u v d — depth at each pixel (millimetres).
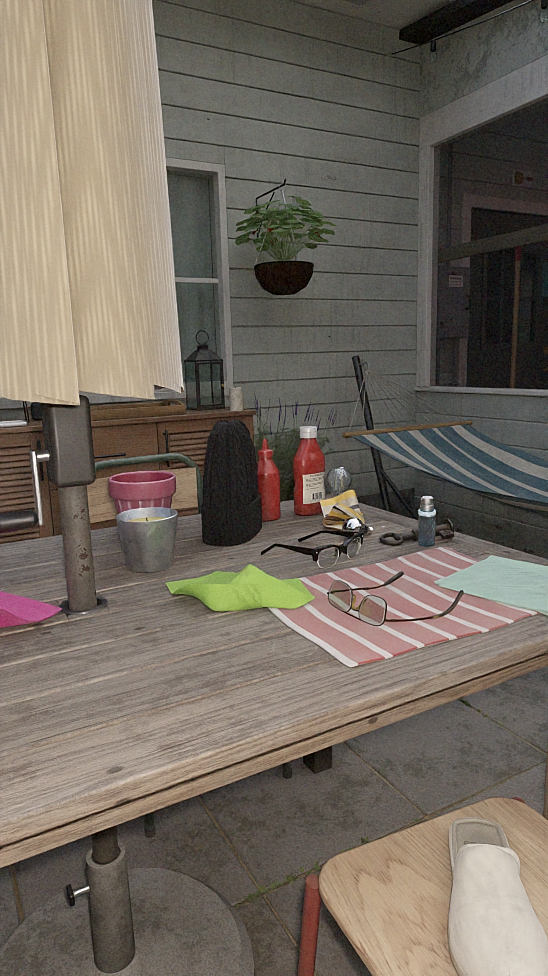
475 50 3430
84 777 571
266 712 666
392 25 3645
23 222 721
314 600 963
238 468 1265
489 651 787
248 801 1623
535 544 3465
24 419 2981
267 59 3343
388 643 813
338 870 819
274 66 3365
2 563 1201
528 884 789
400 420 4138
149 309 845
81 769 582
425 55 3745
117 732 639
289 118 3450
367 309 3883
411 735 1883
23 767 588
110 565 1169
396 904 766
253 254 3473
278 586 939
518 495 2846
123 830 1535
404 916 749
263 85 3353
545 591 959
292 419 3750
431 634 832
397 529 1350
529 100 3180
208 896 1246
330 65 3517
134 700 698
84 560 950
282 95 3411
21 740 630
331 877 809
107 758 597
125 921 1069
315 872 1392
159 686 727
